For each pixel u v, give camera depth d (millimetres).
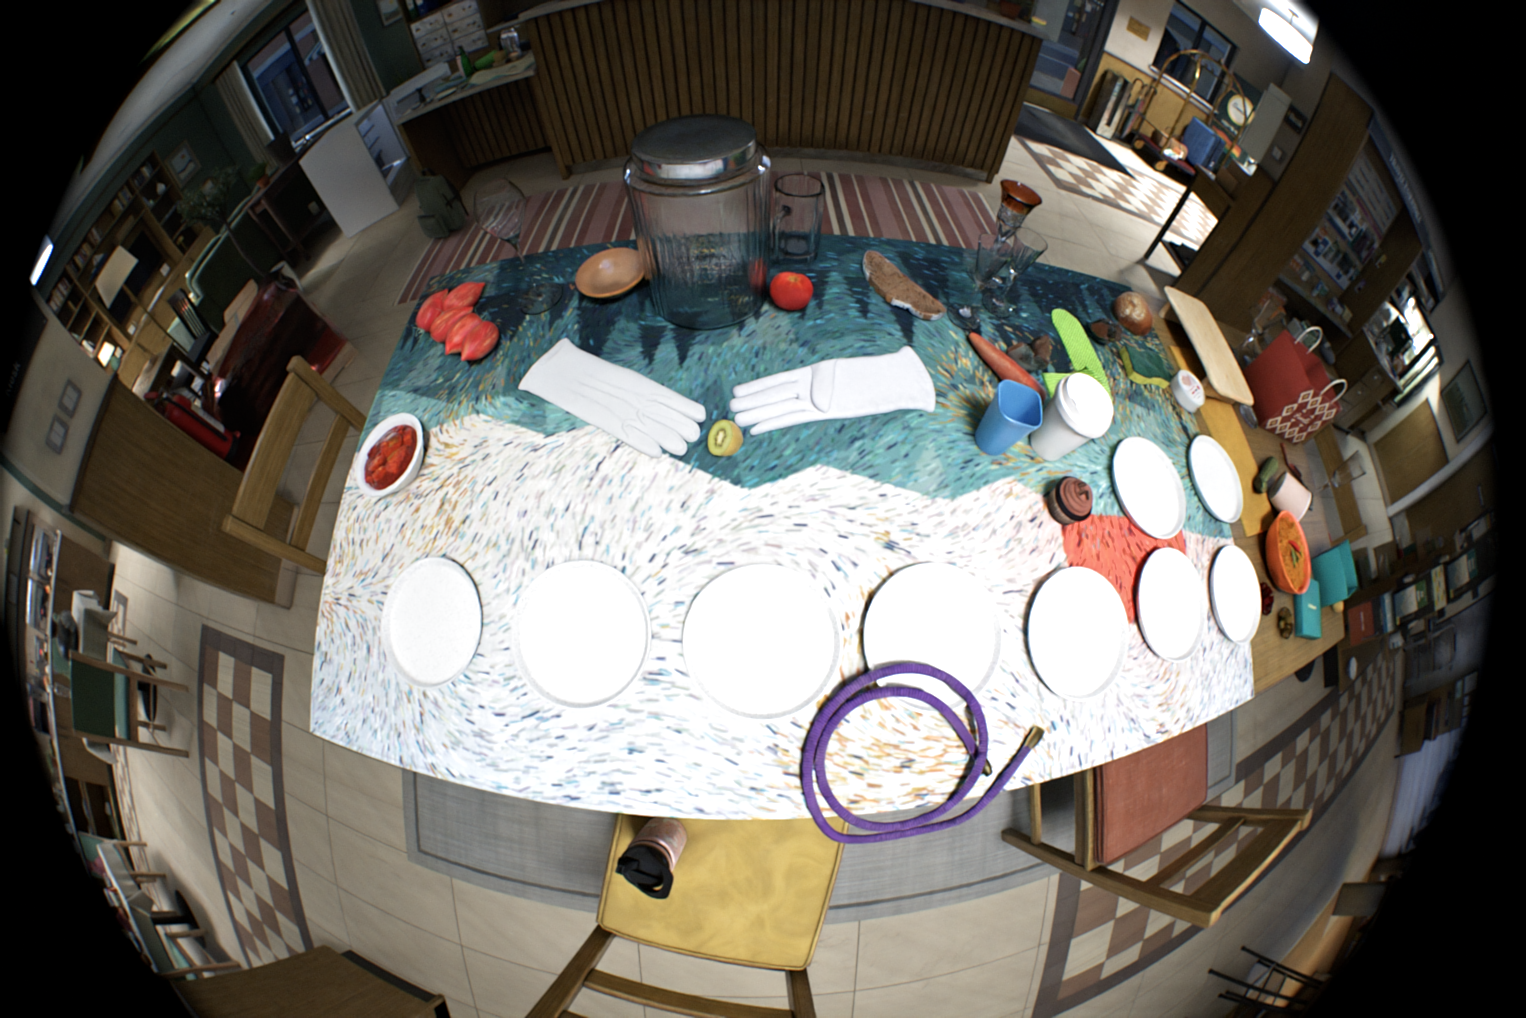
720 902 608
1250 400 576
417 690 489
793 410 615
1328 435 605
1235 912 640
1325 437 619
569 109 1711
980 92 1546
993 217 1970
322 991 411
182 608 1221
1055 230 1981
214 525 882
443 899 923
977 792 442
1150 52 1709
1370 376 884
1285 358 514
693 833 660
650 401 616
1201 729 653
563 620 519
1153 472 579
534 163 2278
